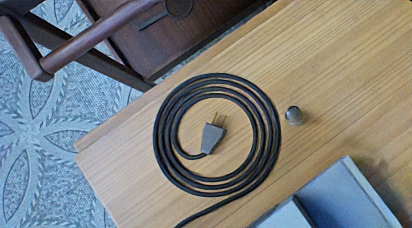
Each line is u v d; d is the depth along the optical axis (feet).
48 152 4.073
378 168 1.593
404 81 1.650
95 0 3.429
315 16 1.699
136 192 1.587
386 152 1.603
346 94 1.643
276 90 1.648
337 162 1.437
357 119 1.626
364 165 1.596
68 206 3.984
